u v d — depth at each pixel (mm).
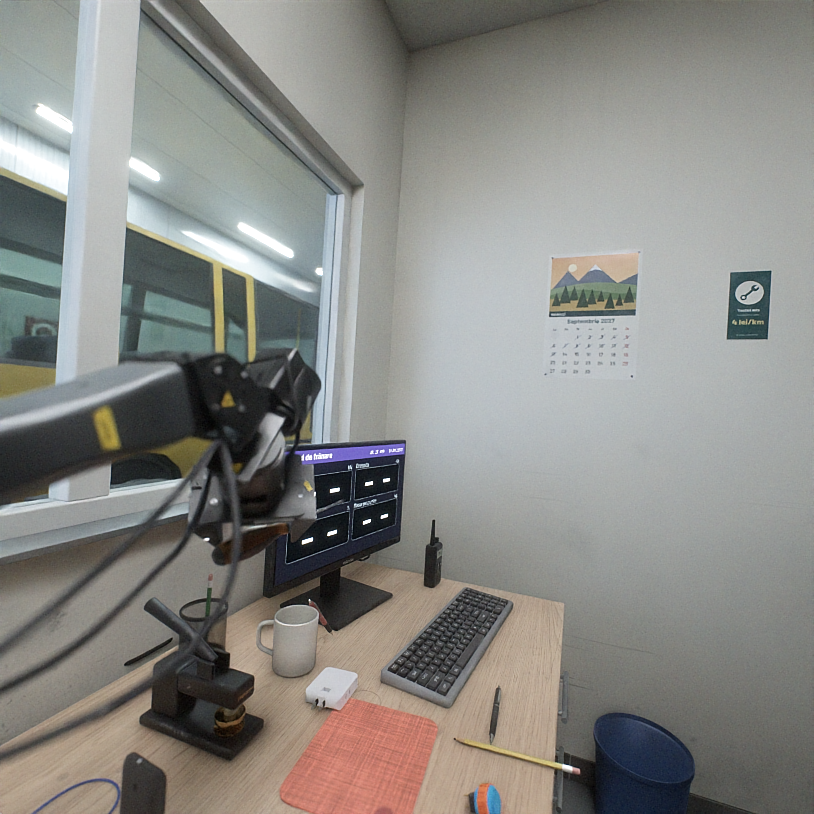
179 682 613
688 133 1375
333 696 676
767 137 1299
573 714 1458
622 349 1427
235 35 901
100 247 720
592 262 1467
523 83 1568
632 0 1443
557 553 1489
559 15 1528
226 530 957
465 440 1616
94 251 711
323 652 832
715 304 1338
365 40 1409
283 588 861
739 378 1311
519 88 1573
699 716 1327
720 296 1333
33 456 205
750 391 1300
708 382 1340
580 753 1447
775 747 1257
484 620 960
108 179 725
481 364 1601
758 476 1288
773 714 1261
